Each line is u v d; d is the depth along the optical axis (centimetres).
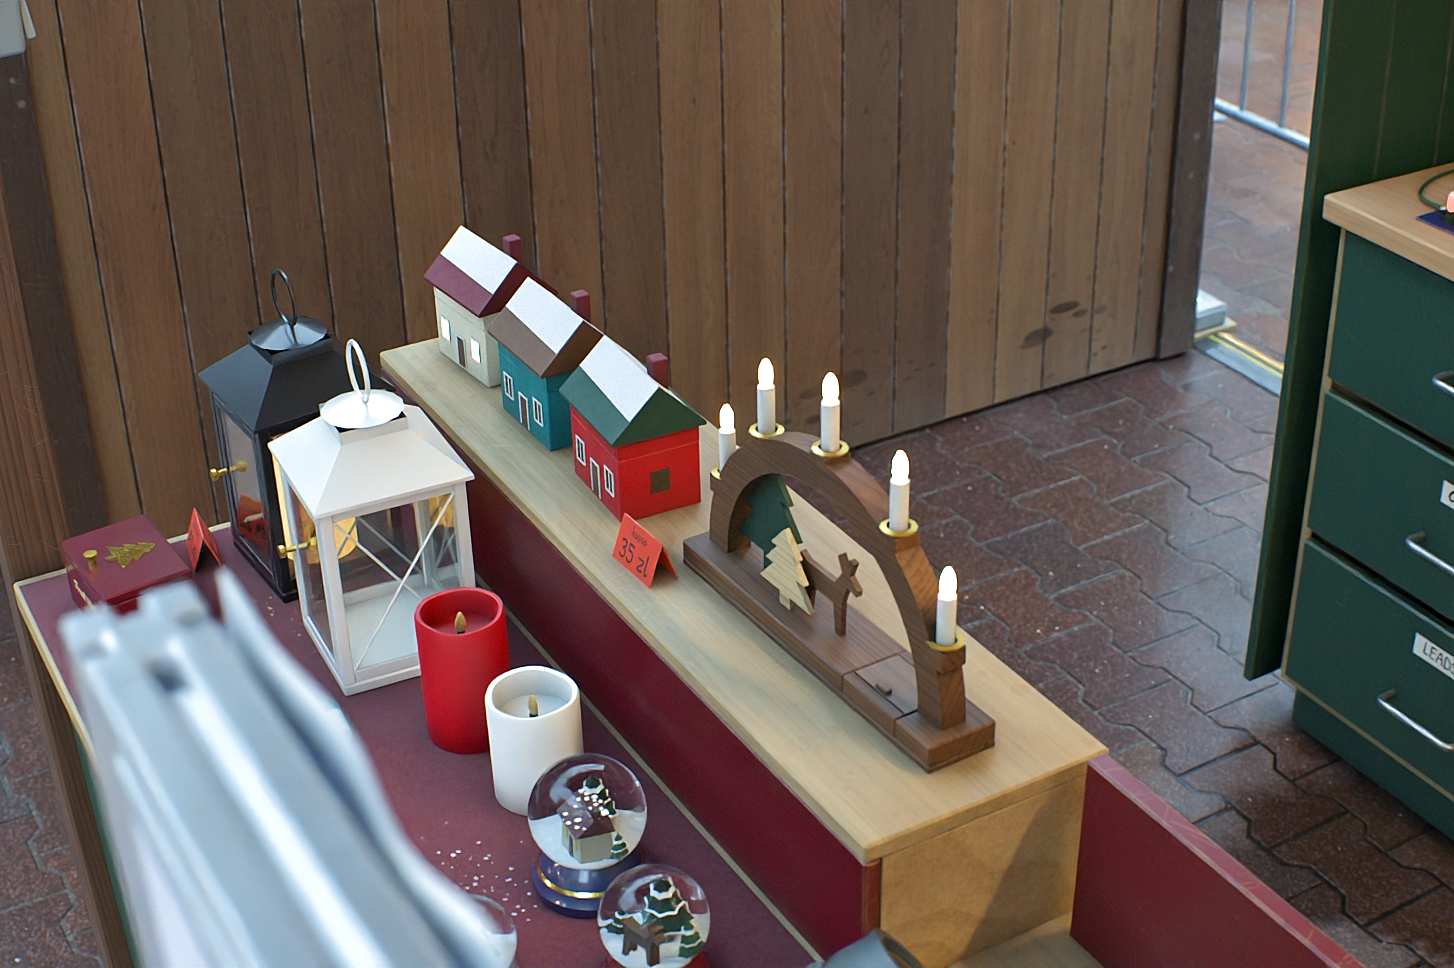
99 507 315.0
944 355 393.3
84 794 211.8
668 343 359.5
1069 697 322.6
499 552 189.0
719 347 365.3
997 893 148.1
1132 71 386.4
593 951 150.7
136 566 185.8
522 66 322.0
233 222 307.5
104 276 300.3
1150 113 393.4
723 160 348.8
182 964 60.9
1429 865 284.5
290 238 313.6
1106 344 414.8
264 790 51.3
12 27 173.5
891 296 380.2
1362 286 268.5
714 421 372.1
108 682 55.5
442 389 198.1
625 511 175.3
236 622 60.5
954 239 382.1
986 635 338.1
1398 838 290.0
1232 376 418.5
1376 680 286.7
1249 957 131.8
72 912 279.6
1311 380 290.1
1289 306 447.7
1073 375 413.8
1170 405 407.5
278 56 299.5
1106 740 312.6
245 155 303.7
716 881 157.5
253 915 47.1
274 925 46.8
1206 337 431.6
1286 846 289.6
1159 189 403.5
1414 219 261.0
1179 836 135.6
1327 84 265.6
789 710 152.1
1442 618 315.7
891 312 381.9
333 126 309.1
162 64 290.7
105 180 293.9
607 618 169.2
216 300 311.7
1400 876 282.9
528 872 158.6
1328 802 297.9
